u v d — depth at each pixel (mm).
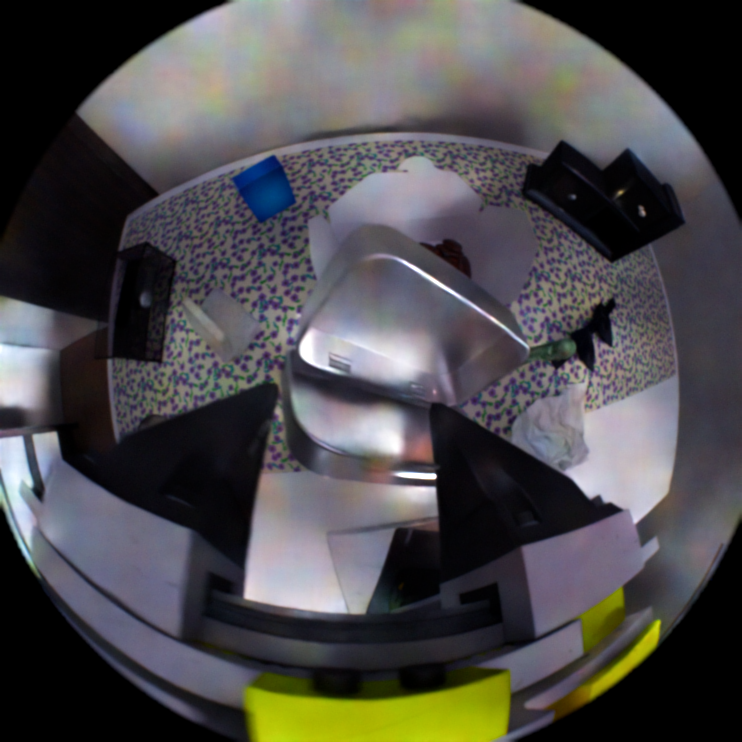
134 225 359
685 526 426
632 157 167
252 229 363
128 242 358
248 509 62
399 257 76
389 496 354
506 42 137
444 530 70
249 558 344
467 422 88
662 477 365
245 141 391
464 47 182
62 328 787
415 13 107
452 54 208
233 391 353
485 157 378
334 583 346
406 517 353
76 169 141
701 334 485
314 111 358
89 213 292
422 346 140
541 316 367
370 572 332
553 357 267
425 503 354
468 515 59
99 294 670
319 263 247
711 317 400
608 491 360
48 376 886
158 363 352
